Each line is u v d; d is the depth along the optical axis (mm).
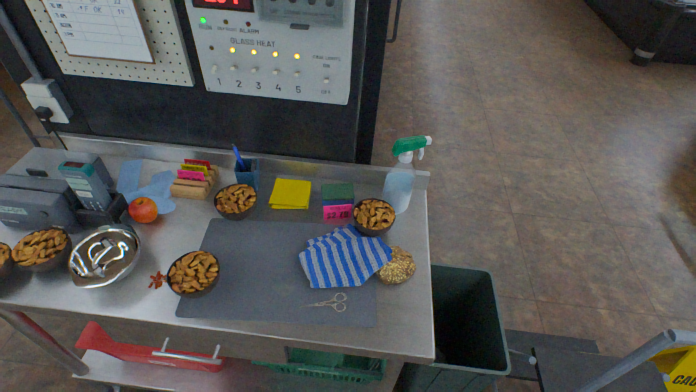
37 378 1555
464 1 5105
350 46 829
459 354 1527
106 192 956
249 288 893
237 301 868
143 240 978
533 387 1627
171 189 1070
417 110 3129
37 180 954
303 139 1107
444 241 2167
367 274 901
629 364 787
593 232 2273
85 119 1146
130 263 856
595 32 4546
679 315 1907
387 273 909
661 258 2159
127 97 1069
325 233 1021
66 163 883
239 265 936
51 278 889
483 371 1099
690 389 1279
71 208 949
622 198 2497
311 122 1061
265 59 865
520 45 4165
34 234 903
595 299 1948
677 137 3038
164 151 1168
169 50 929
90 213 957
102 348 1215
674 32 3756
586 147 2880
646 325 1859
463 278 1389
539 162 2722
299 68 872
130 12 842
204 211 1058
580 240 2223
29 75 1051
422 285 925
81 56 936
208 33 835
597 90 3525
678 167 2762
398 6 1577
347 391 1357
